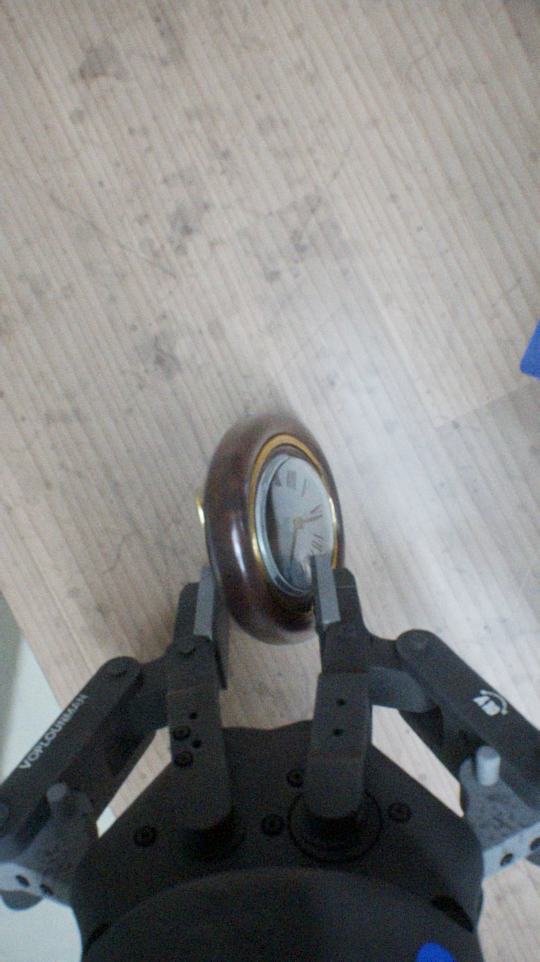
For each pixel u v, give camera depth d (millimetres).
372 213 290
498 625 299
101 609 316
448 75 282
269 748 175
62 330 307
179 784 158
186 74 292
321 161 290
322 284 294
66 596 317
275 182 292
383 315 293
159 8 291
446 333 291
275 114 290
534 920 308
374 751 171
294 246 294
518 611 297
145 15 292
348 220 291
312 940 110
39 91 299
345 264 292
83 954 141
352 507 301
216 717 177
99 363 306
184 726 175
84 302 305
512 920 309
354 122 287
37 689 1308
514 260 286
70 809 171
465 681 185
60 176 301
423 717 202
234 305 298
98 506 312
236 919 113
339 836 150
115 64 295
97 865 153
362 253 291
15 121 301
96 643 318
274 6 287
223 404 303
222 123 293
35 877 162
